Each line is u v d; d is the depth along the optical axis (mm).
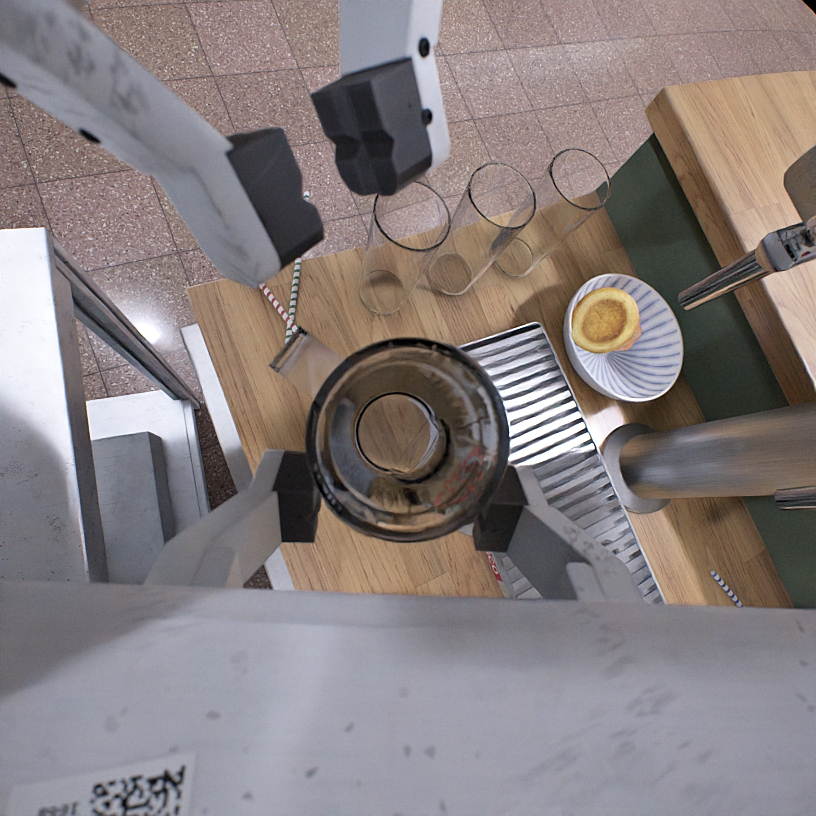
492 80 1819
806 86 545
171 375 983
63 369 478
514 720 55
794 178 287
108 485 966
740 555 558
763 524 563
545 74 1902
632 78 2037
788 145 508
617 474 522
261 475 100
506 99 1817
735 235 460
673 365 534
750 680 63
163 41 1485
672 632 68
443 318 520
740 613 73
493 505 102
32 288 485
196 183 56
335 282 495
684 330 571
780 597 561
